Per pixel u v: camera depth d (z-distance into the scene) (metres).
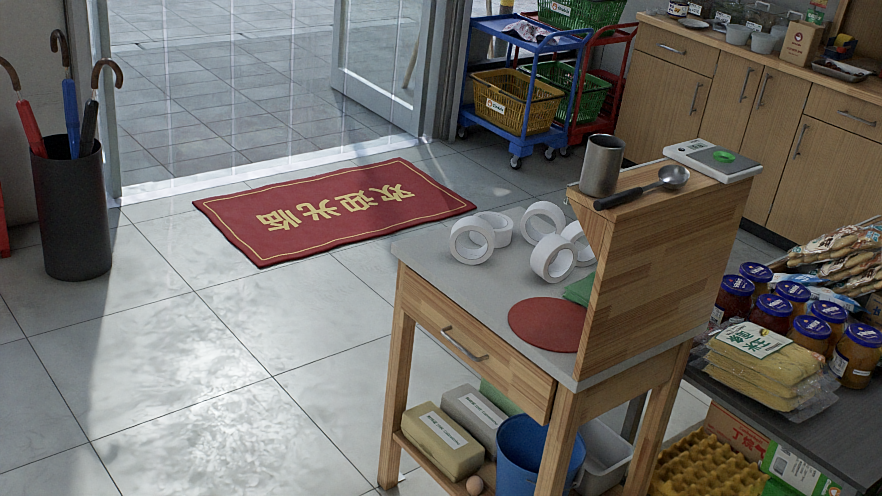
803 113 3.845
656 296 1.773
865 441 1.936
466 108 4.849
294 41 6.151
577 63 4.468
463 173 4.493
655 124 4.464
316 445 2.634
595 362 1.735
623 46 5.177
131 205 3.812
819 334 2.046
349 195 4.116
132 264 3.399
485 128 5.056
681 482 2.341
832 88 3.675
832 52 3.977
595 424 2.369
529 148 4.512
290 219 3.846
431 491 2.520
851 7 4.053
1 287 3.169
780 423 1.959
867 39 4.030
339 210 3.972
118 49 5.592
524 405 1.878
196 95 5.039
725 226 1.826
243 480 2.478
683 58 4.240
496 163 4.653
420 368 3.021
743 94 4.031
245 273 3.431
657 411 2.095
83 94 3.413
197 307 3.194
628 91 4.551
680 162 1.789
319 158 4.456
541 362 1.800
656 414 2.100
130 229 3.631
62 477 2.414
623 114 4.612
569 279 2.079
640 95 4.496
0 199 3.214
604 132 4.859
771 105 3.934
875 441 1.940
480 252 2.096
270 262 3.503
